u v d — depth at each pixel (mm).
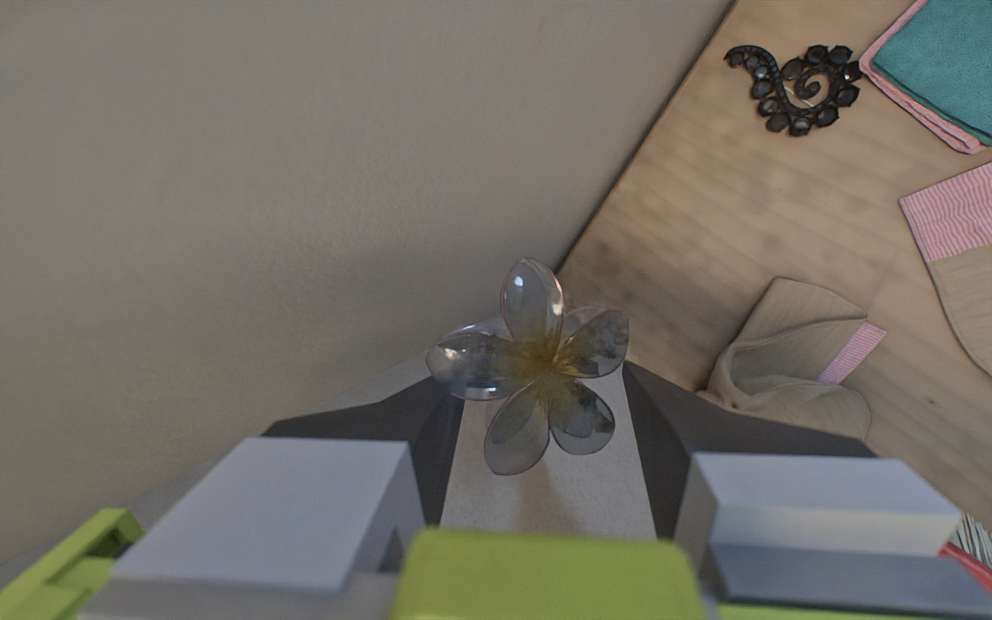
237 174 72
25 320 61
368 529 58
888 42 208
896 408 262
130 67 52
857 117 235
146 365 83
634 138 287
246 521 60
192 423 106
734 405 281
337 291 120
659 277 316
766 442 74
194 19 54
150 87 55
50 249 57
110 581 53
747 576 58
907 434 263
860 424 271
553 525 170
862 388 268
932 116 215
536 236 249
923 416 256
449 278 182
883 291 250
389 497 66
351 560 53
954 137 215
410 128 100
